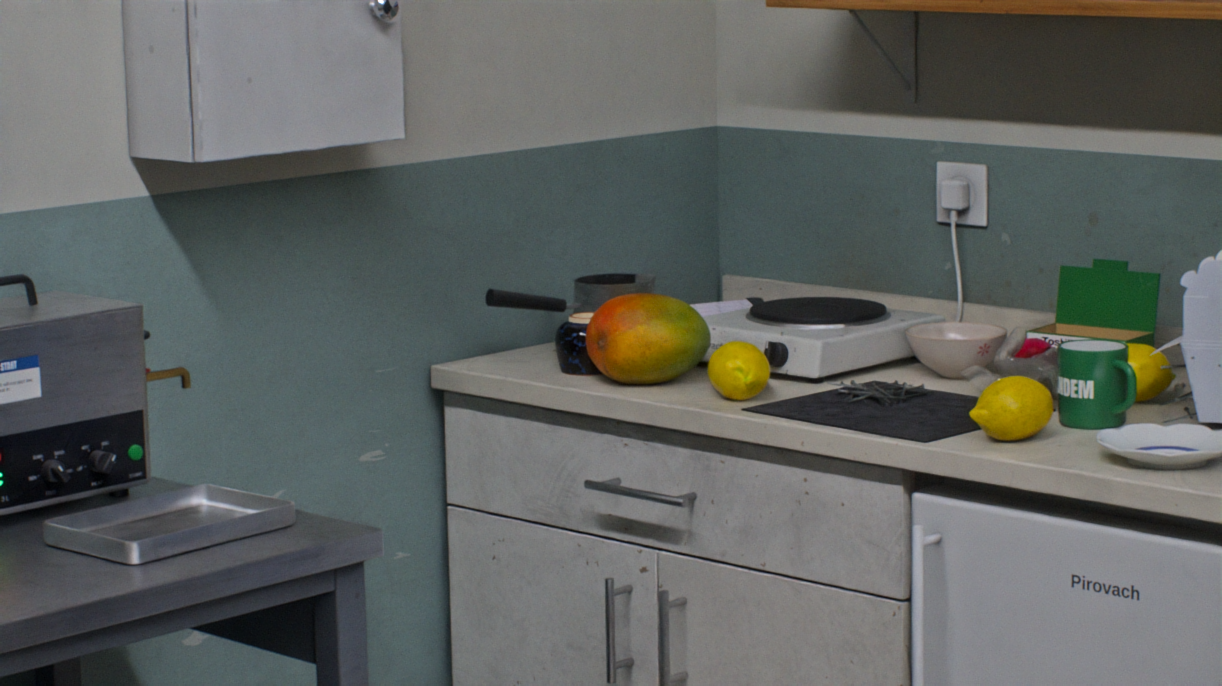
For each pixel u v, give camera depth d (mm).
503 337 3811
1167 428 3082
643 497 3411
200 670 3491
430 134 3673
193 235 3408
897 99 3840
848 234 3935
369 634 3691
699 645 3441
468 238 3743
